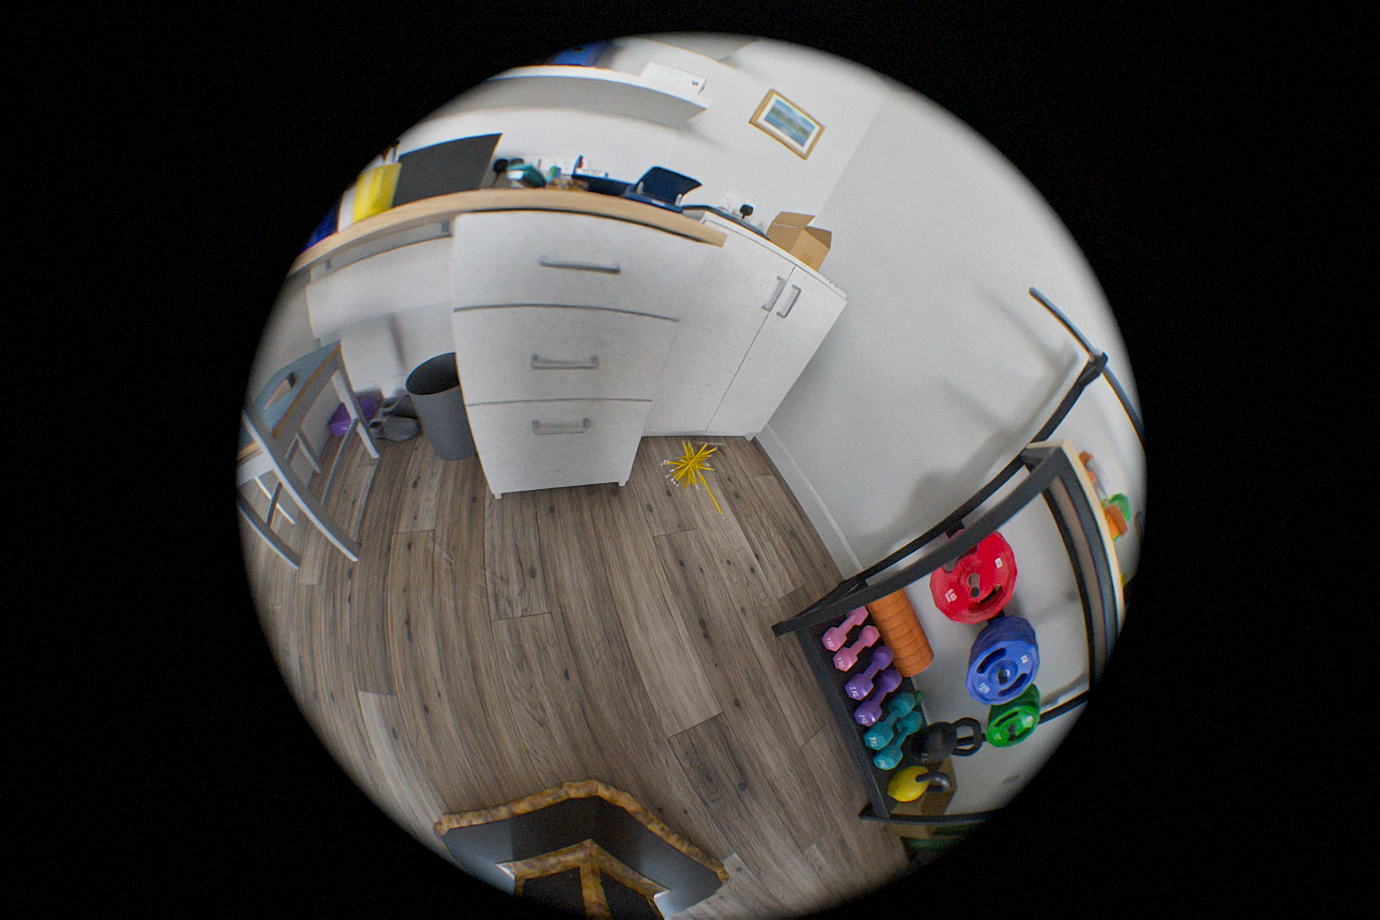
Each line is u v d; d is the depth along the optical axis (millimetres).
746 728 485
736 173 527
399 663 263
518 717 343
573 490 768
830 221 684
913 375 631
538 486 658
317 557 212
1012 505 203
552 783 261
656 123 296
